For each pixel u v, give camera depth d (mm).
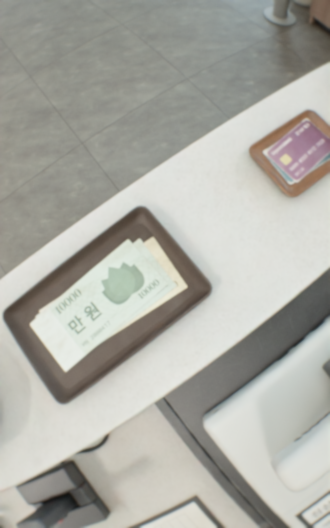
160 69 1827
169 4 1981
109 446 539
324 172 445
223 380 451
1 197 1705
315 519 338
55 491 471
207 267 436
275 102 488
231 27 1888
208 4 1961
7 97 1873
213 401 446
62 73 1879
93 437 396
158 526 491
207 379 453
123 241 448
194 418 442
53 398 396
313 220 441
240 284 428
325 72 499
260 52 1821
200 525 487
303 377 382
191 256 441
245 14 1918
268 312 418
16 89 1882
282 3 1740
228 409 384
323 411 370
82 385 405
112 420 400
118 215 462
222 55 1828
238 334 414
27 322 432
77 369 414
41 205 1674
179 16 1940
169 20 1934
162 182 468
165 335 420
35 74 1899
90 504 478
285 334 460
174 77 1805
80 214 1646
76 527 465
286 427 369
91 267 443
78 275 442
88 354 417
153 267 435
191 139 1700
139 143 1715
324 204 445
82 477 515
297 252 432
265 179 459
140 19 1955
